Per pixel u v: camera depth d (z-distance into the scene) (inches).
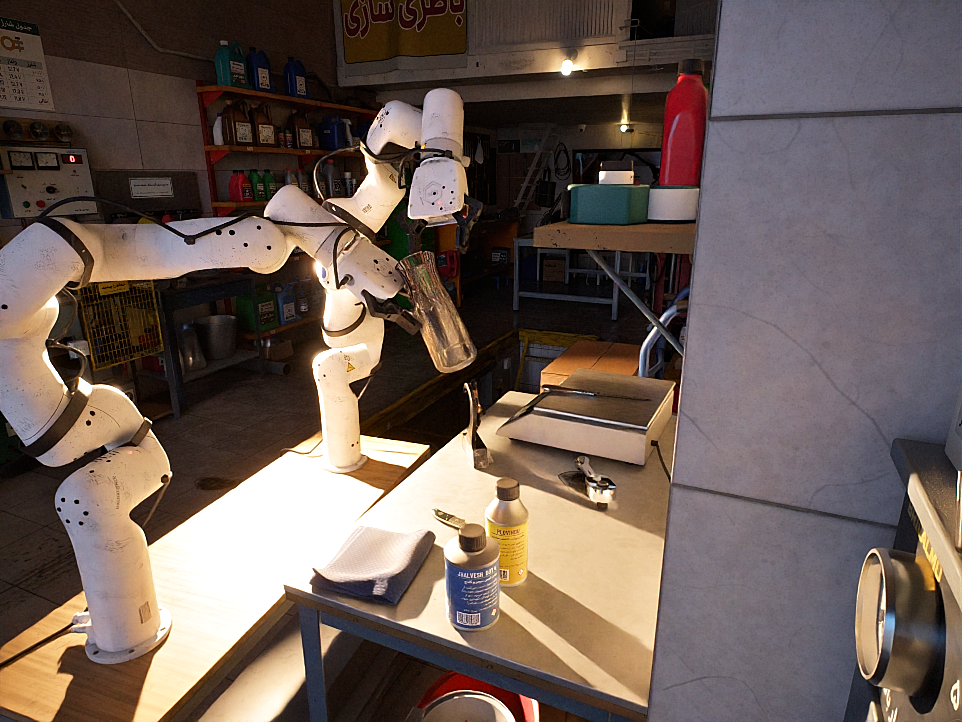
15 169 118.69
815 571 18.76
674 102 37.33
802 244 16.52
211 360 161.27
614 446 47.18
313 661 35.28
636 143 310.01
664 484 44.69
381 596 32.18
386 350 198.68
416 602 32.35
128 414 38.36
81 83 132.35
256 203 169.14
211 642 38.76
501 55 184.46
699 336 18.30
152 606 38.66
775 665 20.16
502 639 29.76
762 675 20.45
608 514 40.74
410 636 30.83
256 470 117.76
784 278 16.93
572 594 32.96
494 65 186.14
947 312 15.59
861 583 15.27
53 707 34.03
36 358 34.49
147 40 145.01
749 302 17.47
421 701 45.91
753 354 17.81
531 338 219.30
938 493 13.26
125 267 34.76
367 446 66.81
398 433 143.59
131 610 37.26
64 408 34.66
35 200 123.05
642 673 27.73
